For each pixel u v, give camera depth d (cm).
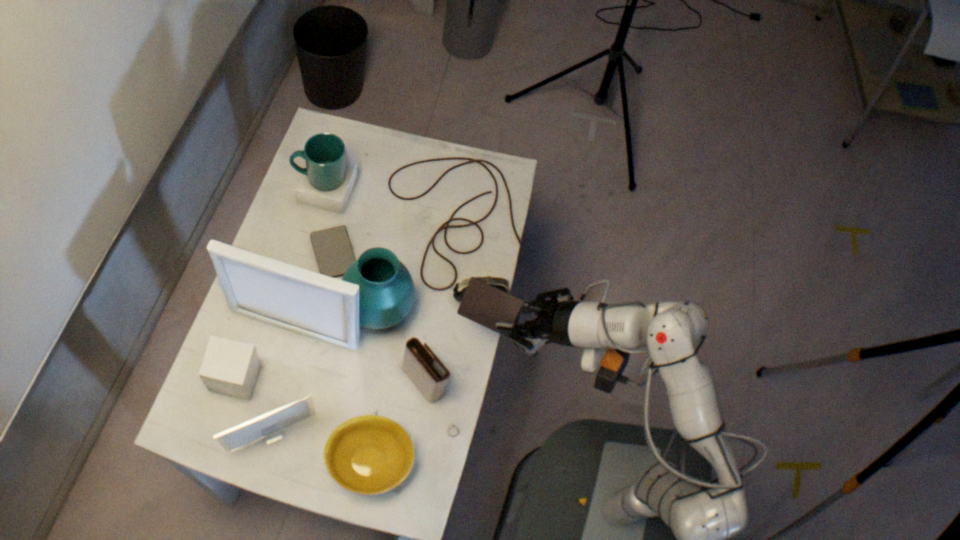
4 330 106.0
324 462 103.3
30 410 134.6
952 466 120.2
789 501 133.0
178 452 104.3
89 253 132.4
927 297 171.8
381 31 291.3
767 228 207.6
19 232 108.9
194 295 204.4
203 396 113.0
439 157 153.6
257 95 249.8
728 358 174.2
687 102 254.4
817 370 163.8
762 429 153.6
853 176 217.9
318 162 146.7
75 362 153.4
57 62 114.0
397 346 120.4
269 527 148.3
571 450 136.5
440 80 270.0
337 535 146.4
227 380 106.6
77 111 122.2
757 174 225.4
